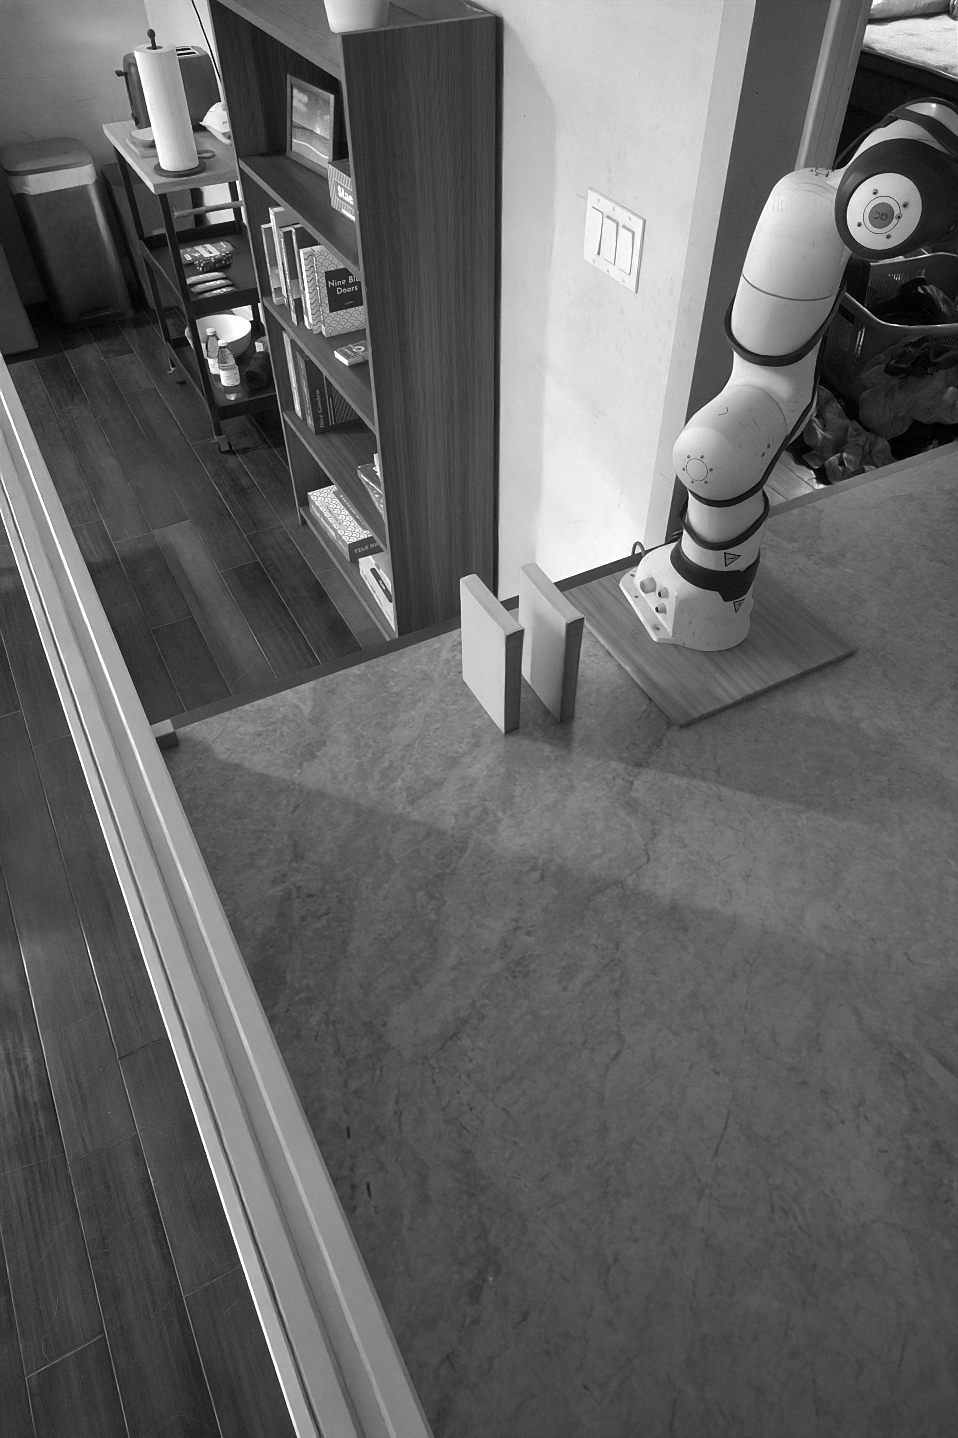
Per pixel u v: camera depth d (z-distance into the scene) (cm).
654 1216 91.0
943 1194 92.3
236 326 354.3
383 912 113.7
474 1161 94.4
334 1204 32.3
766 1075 100.2
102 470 325.8
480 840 120.8
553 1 148.1
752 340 109.5
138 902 40.3
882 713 135.6
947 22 447.9
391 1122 97.0
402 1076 100.2
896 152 87.9
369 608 265.8
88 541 298.6
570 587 155.2
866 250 93.4
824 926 112.3
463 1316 85.4
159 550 295.4
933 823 122.4
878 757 130.0
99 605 53.5
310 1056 101.7
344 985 107.3
